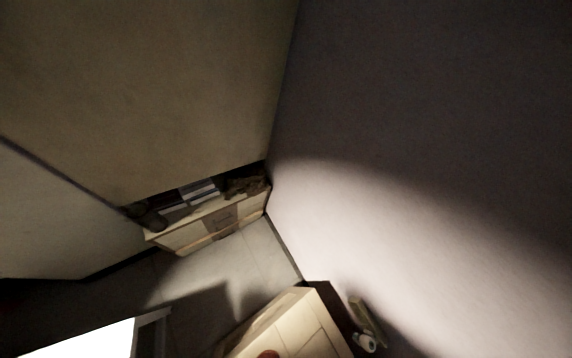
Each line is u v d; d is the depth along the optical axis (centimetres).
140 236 92.0
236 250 130.2
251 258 129.9
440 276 40.8
